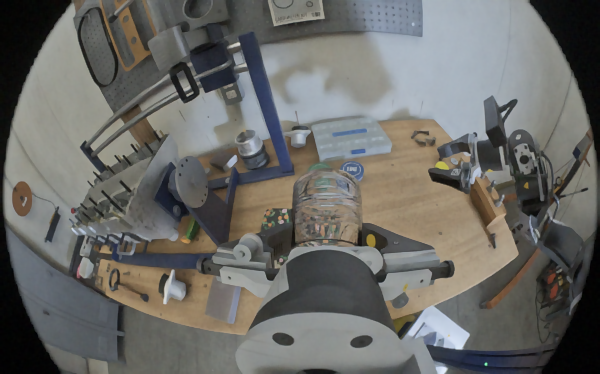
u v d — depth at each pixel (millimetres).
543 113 405
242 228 483
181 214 346
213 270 114
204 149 726
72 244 836
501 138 131
